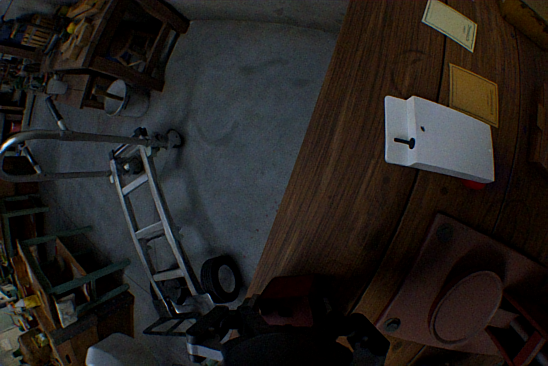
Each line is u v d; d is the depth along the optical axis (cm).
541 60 10.2
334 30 92.6
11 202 174.4
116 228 153.2
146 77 112.0
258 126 112.0
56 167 187.8
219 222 123.3
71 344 91.2
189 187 127.3
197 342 12.3
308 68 101.7
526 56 11.6
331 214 22.4
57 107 184.7
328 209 22.5
